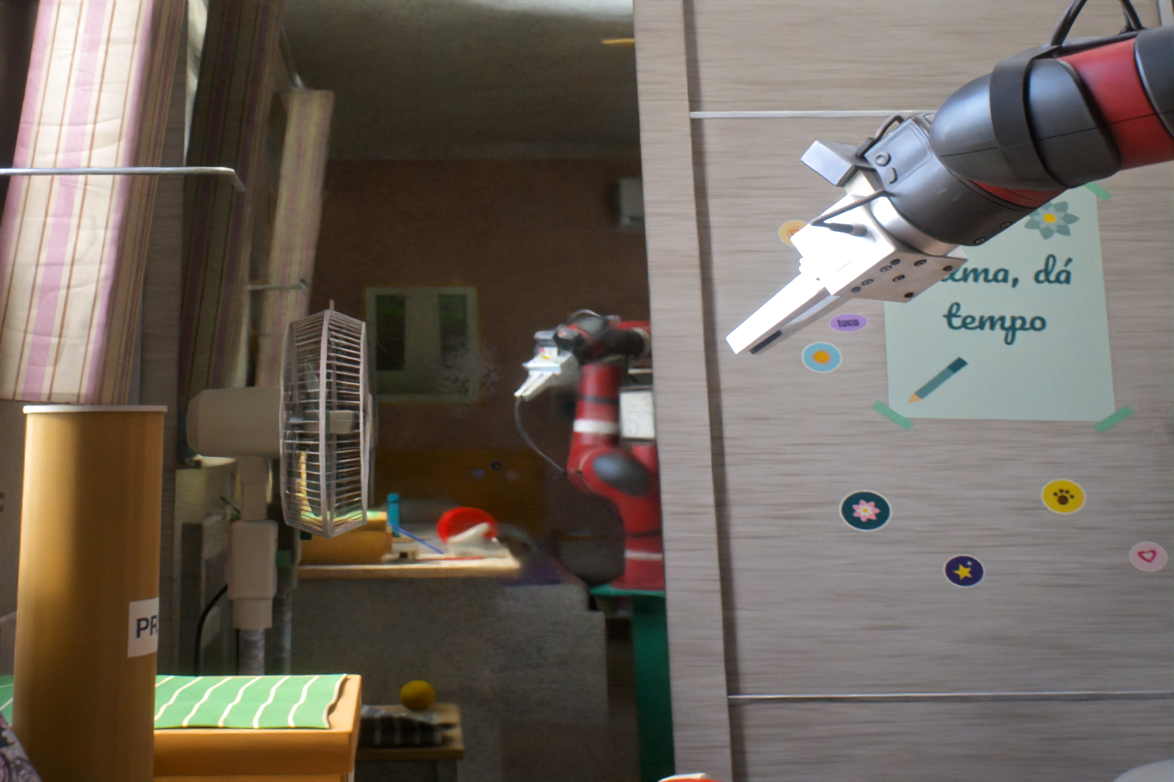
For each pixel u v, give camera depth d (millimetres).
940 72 2395
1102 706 2147
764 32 2410
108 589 862
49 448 884
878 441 2242
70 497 872
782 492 2221
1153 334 2289
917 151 1042
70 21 1680
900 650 2164
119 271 1658
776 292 2299
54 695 845
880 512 2214
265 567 1902
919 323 2288
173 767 948
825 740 2131
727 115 2371
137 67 1679
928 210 1023
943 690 2150
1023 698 2147
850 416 2251
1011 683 2154
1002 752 2129
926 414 2252
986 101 871
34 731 843
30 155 1641
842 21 2416
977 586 2188
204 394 1961
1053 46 899
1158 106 802
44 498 877
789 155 2357
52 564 865
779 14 2418
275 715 1001
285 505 1885
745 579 2187
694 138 2362
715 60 2397
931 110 2379
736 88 2385
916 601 2182
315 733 954
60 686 845
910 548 2202
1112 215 2337
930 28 2415
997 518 2214
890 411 2253
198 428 1928
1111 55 828
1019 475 2231
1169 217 2337
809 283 1107
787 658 2159
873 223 1054
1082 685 2154
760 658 2159
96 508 872
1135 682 2156
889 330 2285
